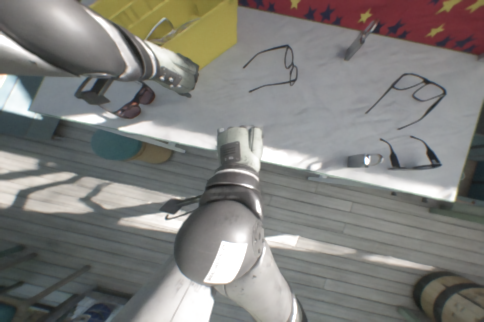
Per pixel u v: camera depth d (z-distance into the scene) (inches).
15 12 3.13
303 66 13.75
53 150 43.59
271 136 13.36
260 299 3.99
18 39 3.56
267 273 3.86
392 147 13.36
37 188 42.97
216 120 13.41
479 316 30.76
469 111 13.59
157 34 13.27
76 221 42.47
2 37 3.47
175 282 7.70
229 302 41.45
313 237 42.59
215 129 13.36
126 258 41.96
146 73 6.33
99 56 4.32
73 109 13.39
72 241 42.13
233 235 2.78
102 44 4.23
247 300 3.70
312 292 41.73
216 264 2.45
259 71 13.70
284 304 5.57
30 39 3.51
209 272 2.43
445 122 13.52
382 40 13.94
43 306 40.66
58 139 43.21
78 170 43.30
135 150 29.77
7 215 42.45
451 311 33.99
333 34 13.94
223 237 2.70
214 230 2.78
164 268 9.03
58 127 43.98
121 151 29.13
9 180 43.02
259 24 13.96
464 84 13.74
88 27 3.87
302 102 13.55
